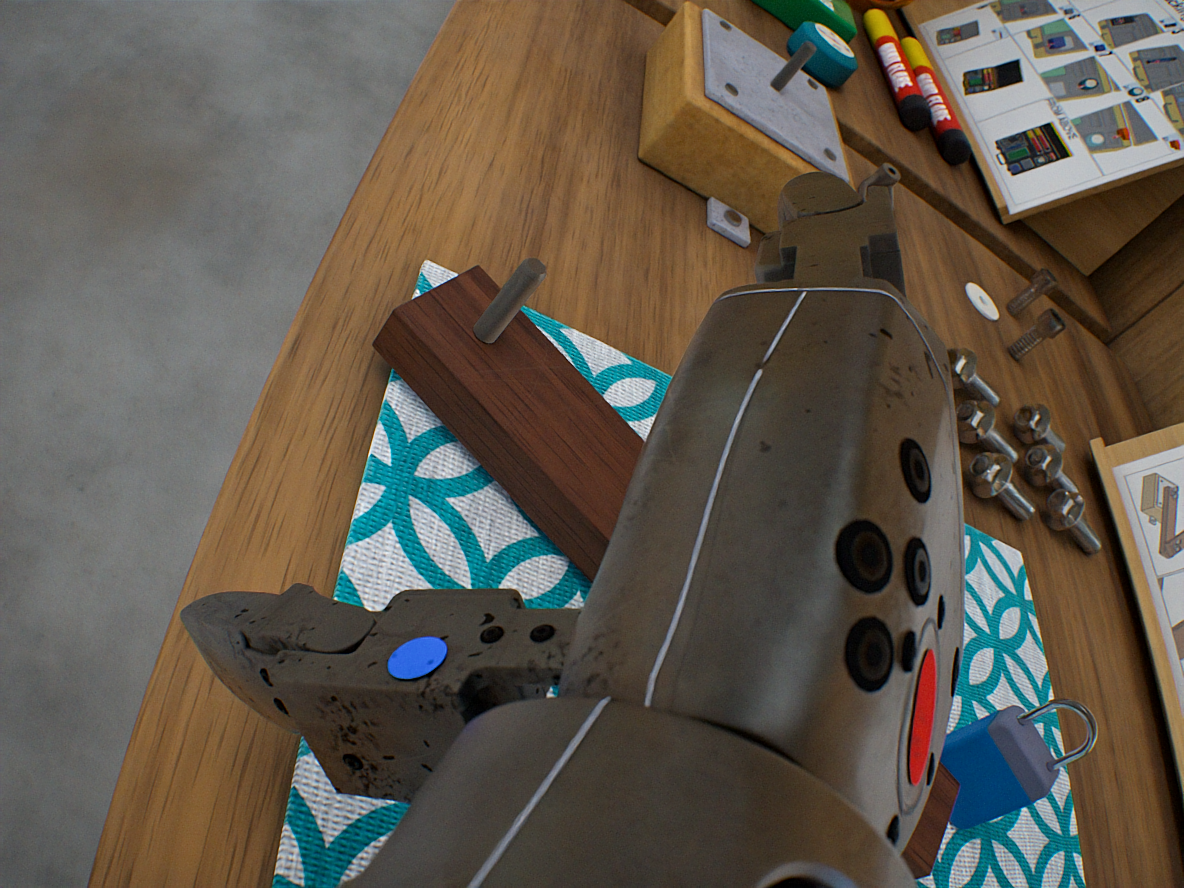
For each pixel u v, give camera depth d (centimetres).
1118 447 55.5
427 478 26.6
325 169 165.3
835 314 12.4
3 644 91.1
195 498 116.2
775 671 9.1
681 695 9.2
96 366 117.6
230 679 16.1
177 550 110.8
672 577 10.2
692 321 39.2
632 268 39.0
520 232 36.2
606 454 27.9
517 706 9.1
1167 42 76.1
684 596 10.0
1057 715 38.5
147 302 128.0
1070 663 41.6
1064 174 73.2
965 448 47.1
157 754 18.5
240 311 137.0
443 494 26.6
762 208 46.0
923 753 11.3
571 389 28.5
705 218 45.0
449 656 12.8
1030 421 50.0
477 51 42.6
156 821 17.6
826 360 11.5
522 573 26.6
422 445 27.2
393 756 13.2
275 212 152.4
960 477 14.2
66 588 99.5
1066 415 58.9
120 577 104.4
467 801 8.0
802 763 8.8
